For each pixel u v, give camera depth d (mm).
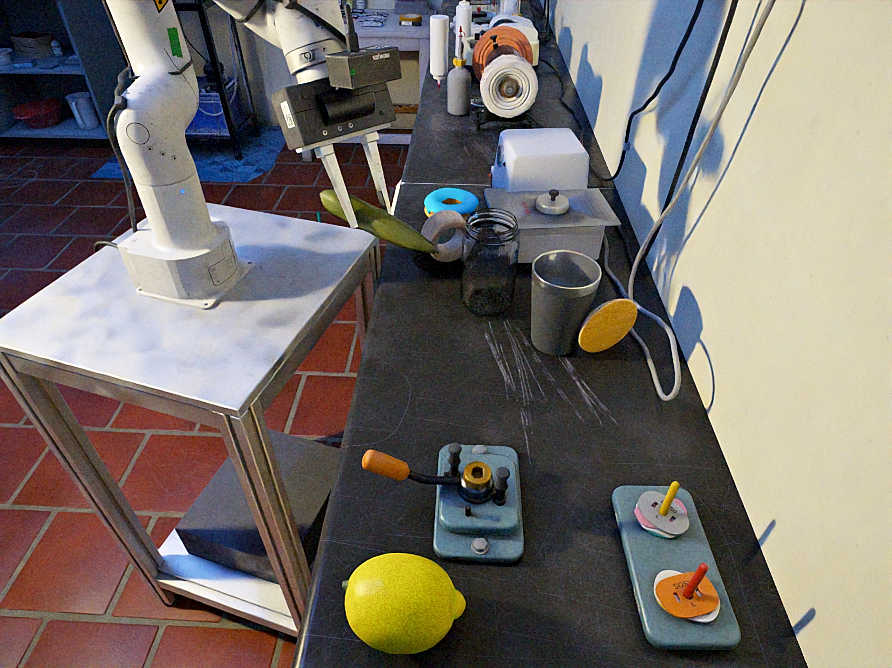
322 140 668
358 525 563
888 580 384
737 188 621
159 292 834
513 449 624
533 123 1382
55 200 2755
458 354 753
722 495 592
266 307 829
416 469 614
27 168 3024
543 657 472
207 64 2985
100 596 1307
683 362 745
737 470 600
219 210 1046
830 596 443
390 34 2670
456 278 885
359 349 1957
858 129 430
